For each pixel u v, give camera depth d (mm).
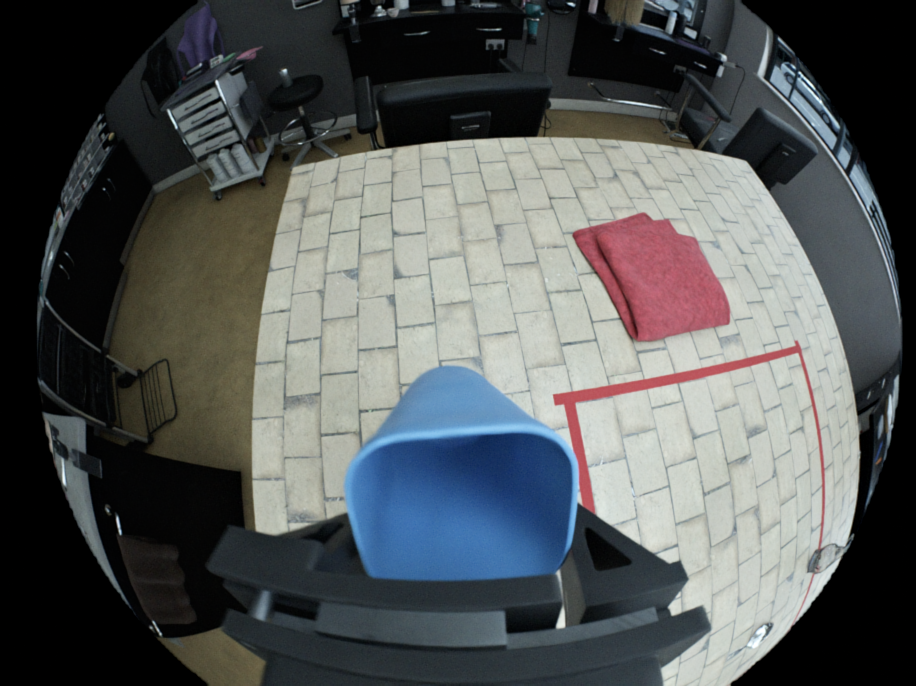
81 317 1087
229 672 730
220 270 1606
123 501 515
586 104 2150
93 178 1090
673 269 494
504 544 115
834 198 1084
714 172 661
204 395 1327
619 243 509
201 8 681
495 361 467
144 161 1642
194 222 1776
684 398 444
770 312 504
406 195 590
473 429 83
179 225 1778
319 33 1388
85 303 1128
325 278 520
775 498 371
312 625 56
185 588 616
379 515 107
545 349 474
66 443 349
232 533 71
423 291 509
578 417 436
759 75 1280
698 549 355
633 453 415
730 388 448
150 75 958
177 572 561
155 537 596
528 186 602
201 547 800
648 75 1861
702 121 1274
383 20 1206
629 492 395
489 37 1402
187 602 533
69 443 352
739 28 1090
